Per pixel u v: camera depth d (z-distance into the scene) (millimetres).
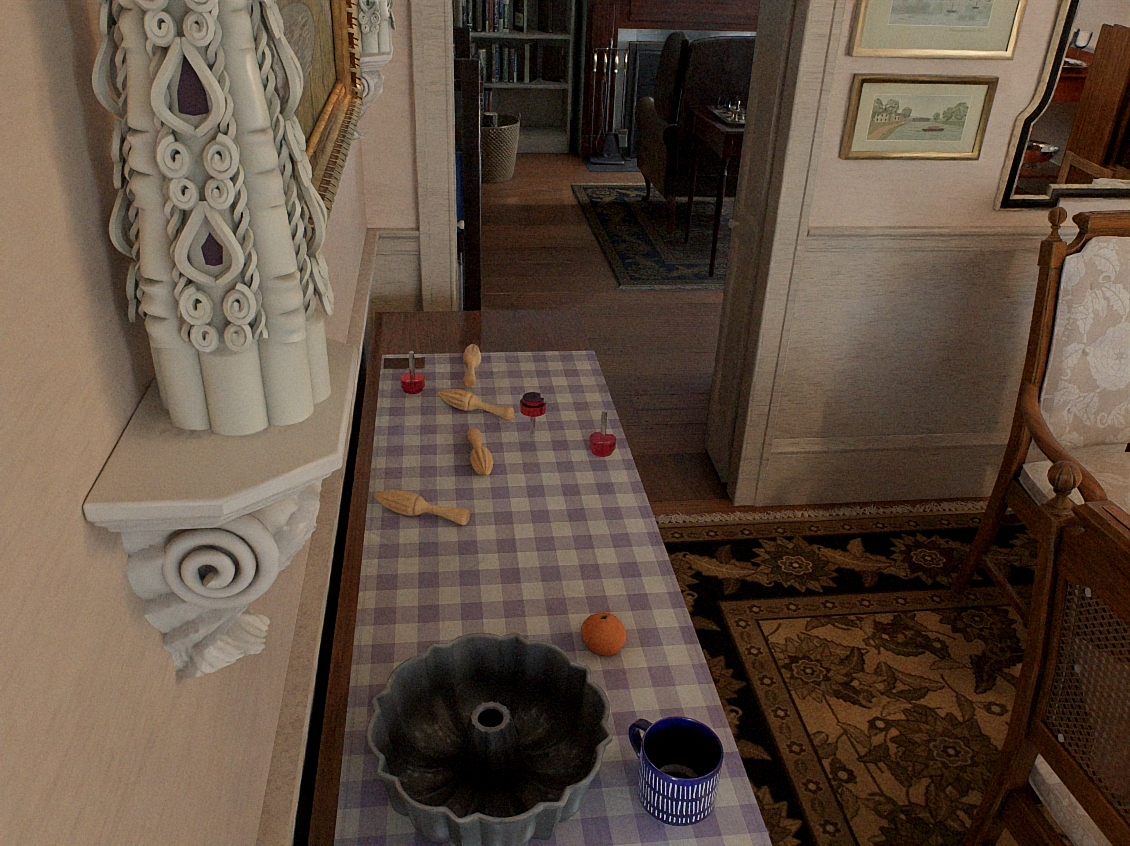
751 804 1048
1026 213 2601
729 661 2333
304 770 1136
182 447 515
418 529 1474
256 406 525
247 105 461
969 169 2517
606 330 4103
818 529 2840
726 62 4781
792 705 2213
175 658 612
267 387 527
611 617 1233
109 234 517
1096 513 1143
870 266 2620
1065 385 2203
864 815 1953
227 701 757
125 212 514
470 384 1893
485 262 4796
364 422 1762
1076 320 2156
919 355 2782
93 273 491
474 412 1810
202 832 671
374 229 2378
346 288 1821
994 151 2501
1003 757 1498
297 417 541
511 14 6655
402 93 2241
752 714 2183
